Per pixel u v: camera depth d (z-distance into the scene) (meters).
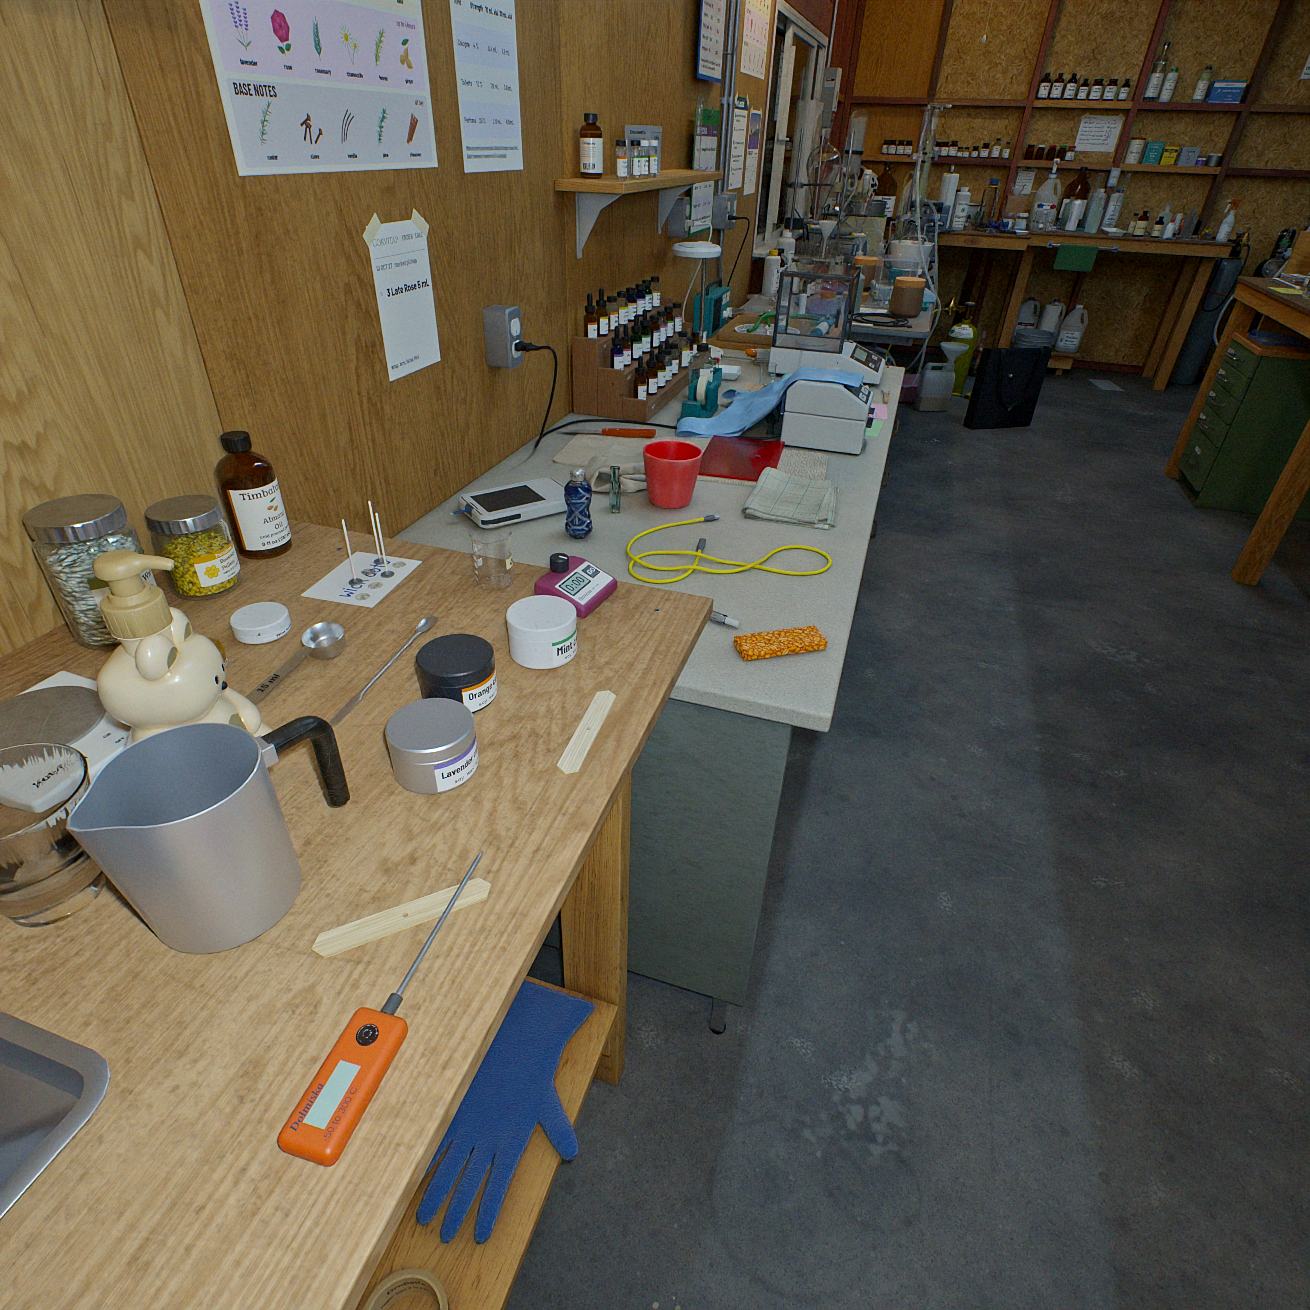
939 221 4.456
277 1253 0.347
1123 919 1.599
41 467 0.722
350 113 0.999
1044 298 5.525
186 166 0.799
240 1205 0.362
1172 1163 1.216
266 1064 0.416
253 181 0.880
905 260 3.539
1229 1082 1.324
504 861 0.536
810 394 1.620
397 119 1.085
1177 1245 1.125
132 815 0.468
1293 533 3.256
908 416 4.495
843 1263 1.095
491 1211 0.912
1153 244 4.627
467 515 1.334
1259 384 3.159
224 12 0.804
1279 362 3.100
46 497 0.731
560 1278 1.072
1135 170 4.937
